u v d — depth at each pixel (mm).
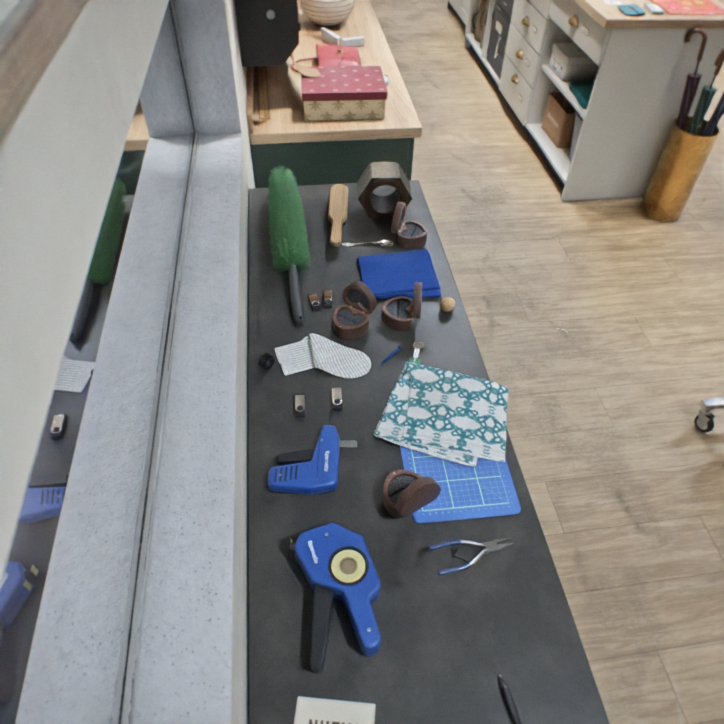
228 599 720
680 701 1572
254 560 888
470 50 4627
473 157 3493
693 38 2635
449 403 1085
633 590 1776
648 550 1864
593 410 2239
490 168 3413
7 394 218
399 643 813
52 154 278
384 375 1142
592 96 2783
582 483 2024
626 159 3064
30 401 236
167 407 914
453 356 1180
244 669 766
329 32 2247
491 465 1009
